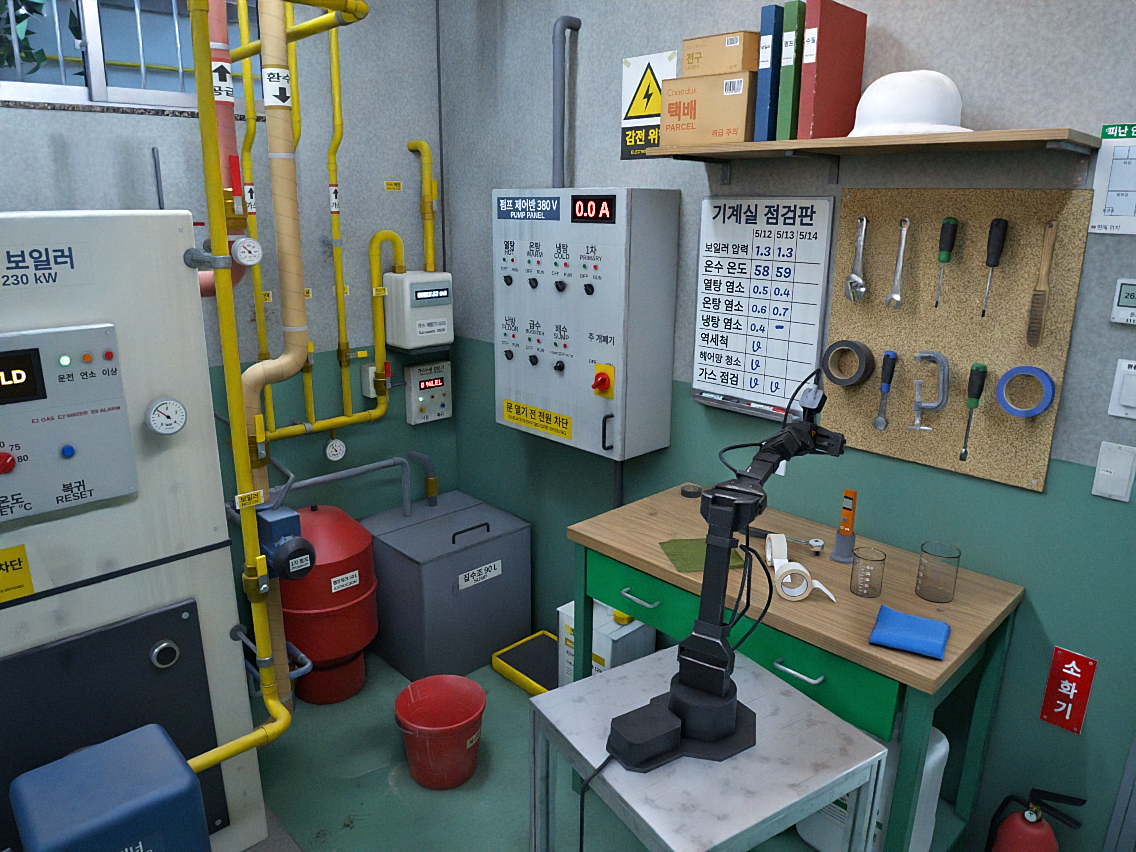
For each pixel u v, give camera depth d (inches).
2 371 55.66
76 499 60.91
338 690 109.22
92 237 59.28
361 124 110.74
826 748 54.95
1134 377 61.25
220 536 71.28
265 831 80.78
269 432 105.91
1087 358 63.93
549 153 105.48
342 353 110.88
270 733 66.57
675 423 97.93
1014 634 72.19
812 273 80.22
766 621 66.95
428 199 115.52
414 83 115.17
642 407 93.90
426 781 92.92
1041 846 67.98
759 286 85.06
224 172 69.33
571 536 83.76
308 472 115.93
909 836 62.34
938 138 59.92
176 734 71.10
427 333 116.40
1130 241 60.20
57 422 58.92
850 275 75.46
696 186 89.29
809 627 63.97
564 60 96.60
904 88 62.71
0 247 55.22
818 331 80.95
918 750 59.42
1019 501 69.86
